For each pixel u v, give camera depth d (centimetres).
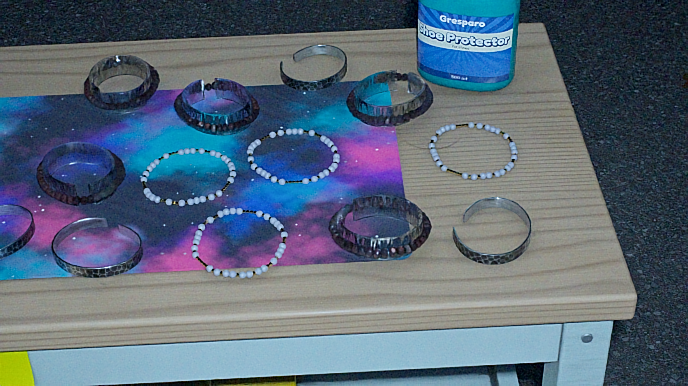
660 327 192.6
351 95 100.1
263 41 109.6
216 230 89.2
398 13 268.3
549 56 106.7
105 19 269.0
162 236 88.8
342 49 108.3
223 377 88.6
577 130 98.2
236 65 106.7
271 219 89.3
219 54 108.1
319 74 105.3
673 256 205.3
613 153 227.6
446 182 93.4
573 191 92.2
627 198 217.4
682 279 200.9
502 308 83.4
